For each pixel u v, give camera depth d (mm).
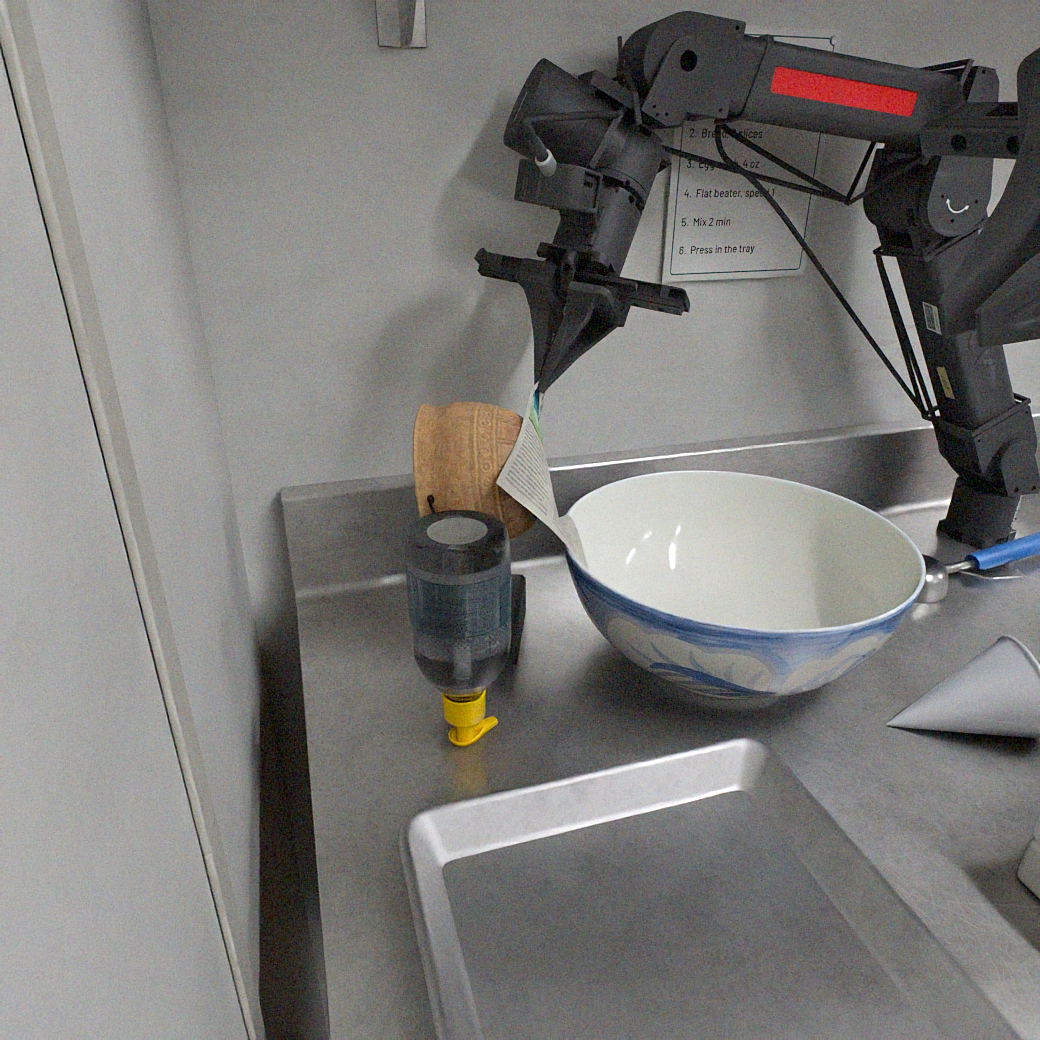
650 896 415
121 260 314
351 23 549
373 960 383
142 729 248
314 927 914
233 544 615
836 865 420
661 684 584
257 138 562
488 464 521
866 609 590
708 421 779
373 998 366
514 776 497
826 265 744
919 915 407
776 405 795
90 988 172
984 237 191
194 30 525
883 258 759
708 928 398
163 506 335
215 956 320
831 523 645
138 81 426
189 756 299
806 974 376
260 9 531
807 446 793
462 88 588
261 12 532
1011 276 179
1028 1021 357
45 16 243
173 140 548
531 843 447
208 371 596
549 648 626
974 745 524
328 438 671
